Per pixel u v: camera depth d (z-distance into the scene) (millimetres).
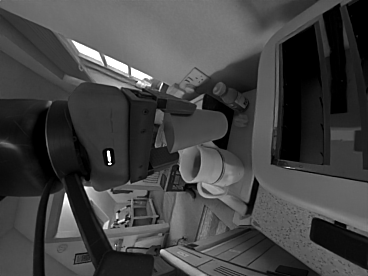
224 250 476
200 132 135
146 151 97
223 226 1156
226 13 194
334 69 80
